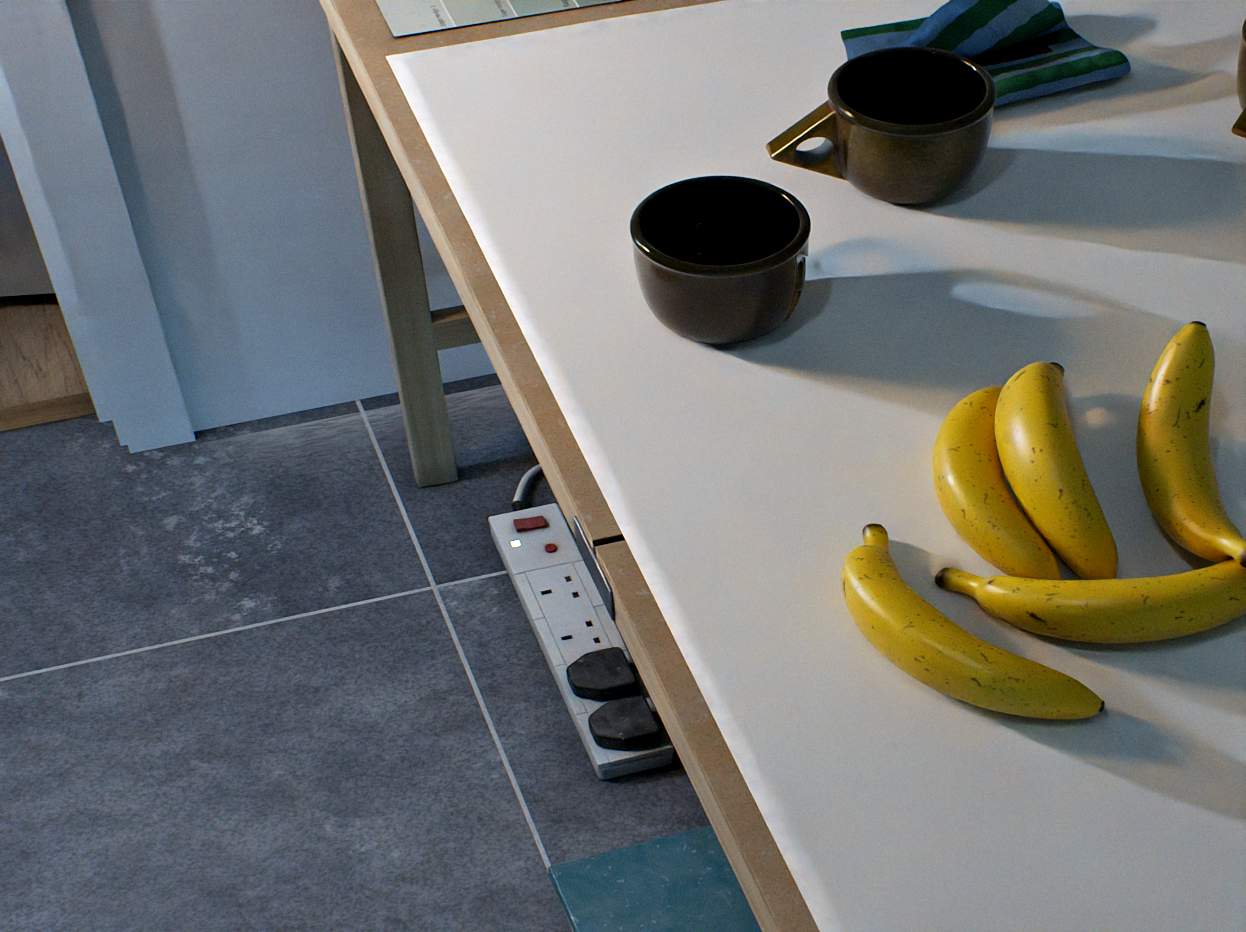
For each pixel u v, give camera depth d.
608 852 1.909
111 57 2.006
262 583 2.230
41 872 1.994
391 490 2.319
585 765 2.079
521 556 2.218
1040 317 1.360
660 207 1.325
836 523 1.242
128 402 2.299
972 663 1.129
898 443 1.285
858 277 1.384
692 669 1.169
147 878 1.990
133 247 2.153
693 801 2.052
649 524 1.240
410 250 2.076
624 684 2.083
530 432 1.321
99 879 1.989
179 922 1.959
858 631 1.188
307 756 2.084
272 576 2.237
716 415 1.300
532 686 2.143
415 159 1.461
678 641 1.182
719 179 1.330
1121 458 1.278
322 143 2.144
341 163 2.169
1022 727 1.145
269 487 2.321
